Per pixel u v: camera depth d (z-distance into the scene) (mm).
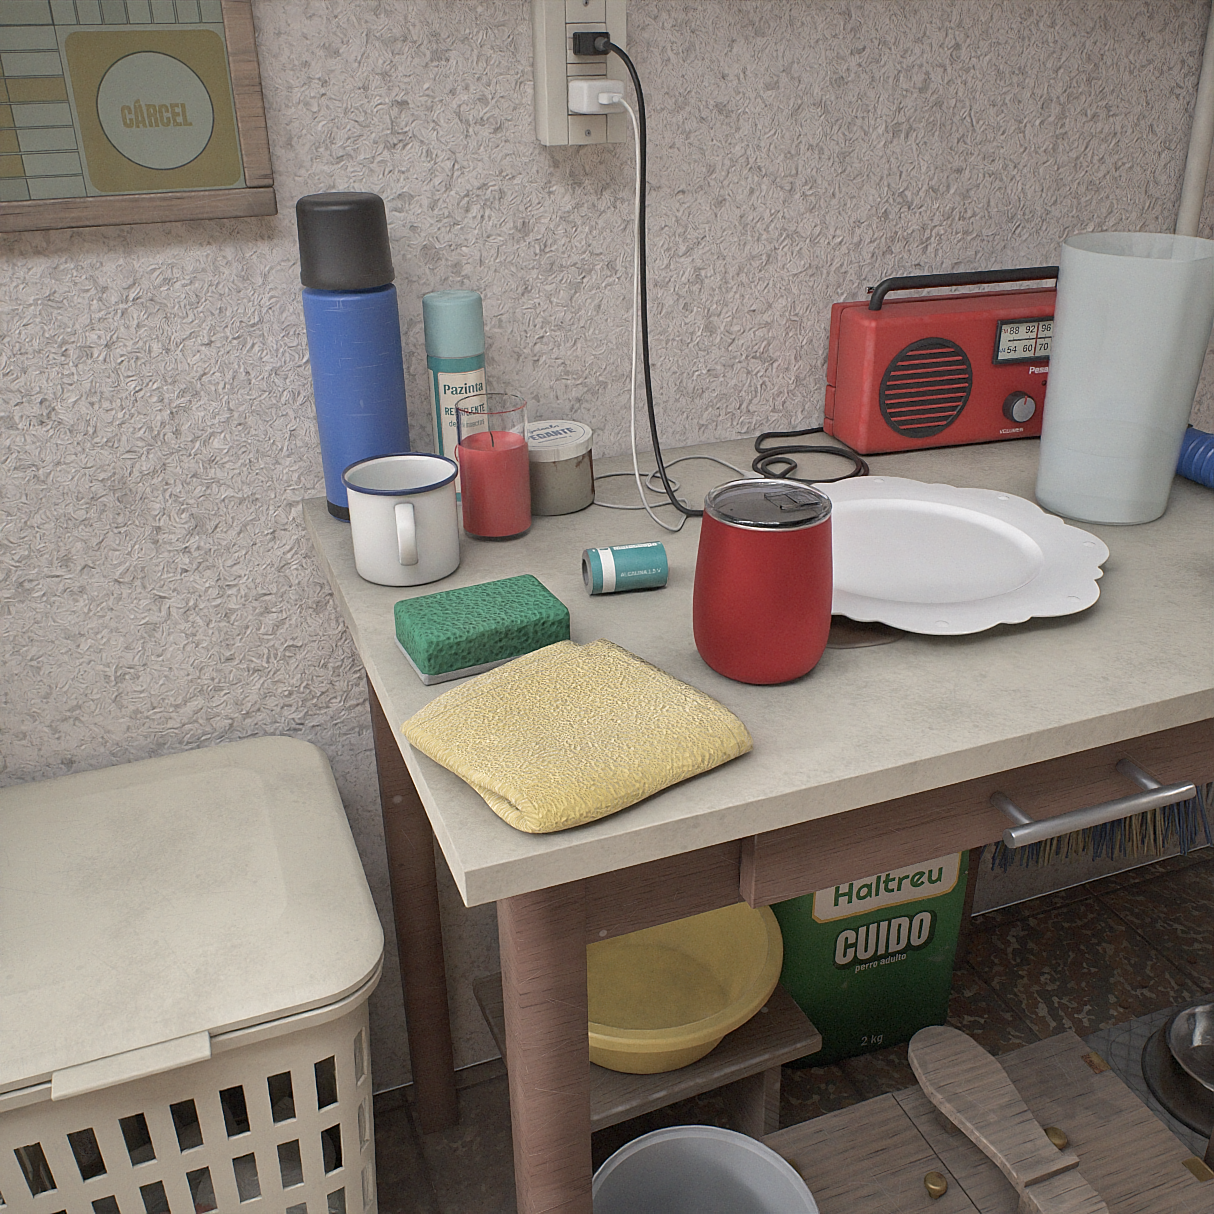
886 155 1161
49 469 1003
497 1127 1372
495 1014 1232
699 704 704
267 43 933
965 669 788
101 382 990
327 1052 891
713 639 760
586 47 955
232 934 879
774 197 1137
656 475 1125
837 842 727
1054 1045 1282
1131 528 999
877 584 886
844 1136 1181
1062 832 731
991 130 1191
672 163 1088
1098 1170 1143
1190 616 852
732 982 1244
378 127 987
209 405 1029
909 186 1184
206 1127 879
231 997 832
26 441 988
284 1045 869
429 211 1029
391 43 965
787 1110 1388
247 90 919
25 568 1029
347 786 1232
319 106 965
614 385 1157
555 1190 785
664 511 1047
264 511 1084
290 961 860
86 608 1062
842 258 1190
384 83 975
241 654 1132
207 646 1117
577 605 882
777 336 1199
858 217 1177
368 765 1231
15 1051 790
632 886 708
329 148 980
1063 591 852
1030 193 1237
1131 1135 1178
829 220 1168
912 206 1194
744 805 658
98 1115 837
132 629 1084
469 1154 1340
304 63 948
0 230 899
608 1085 1148
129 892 923
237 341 1016
